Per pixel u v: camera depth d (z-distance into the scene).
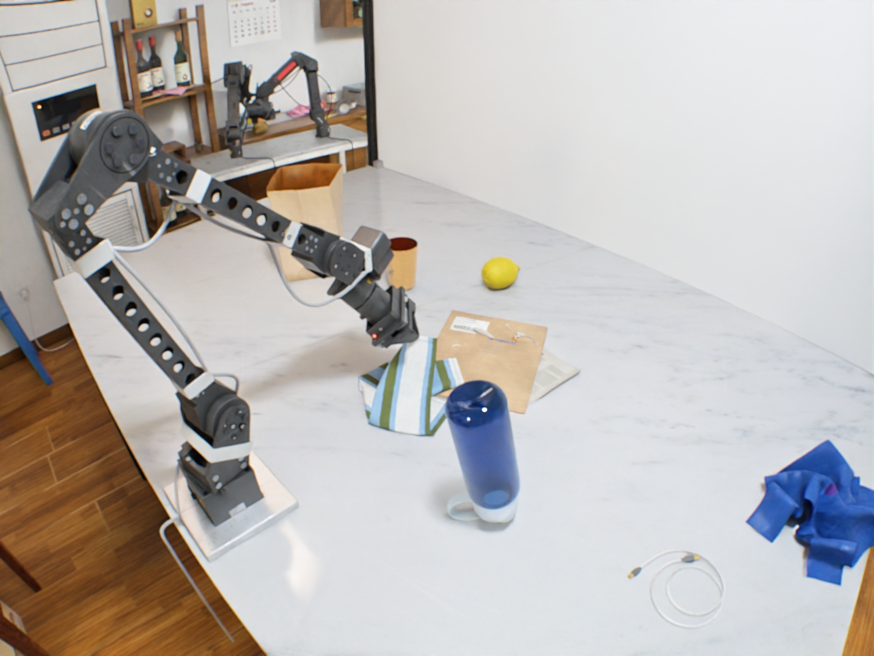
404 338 0.924
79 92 1.877
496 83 1.508
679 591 0.654
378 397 0.936
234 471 0.720
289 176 1.366
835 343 1.074
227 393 0.698
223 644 1.350
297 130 2.667
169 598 1.455
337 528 0.757
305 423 0.933
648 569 0.689
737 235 1.176
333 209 1.245
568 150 1.436
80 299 1.280
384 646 0.608
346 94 3.115
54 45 1.718
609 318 1.203
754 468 0.827
